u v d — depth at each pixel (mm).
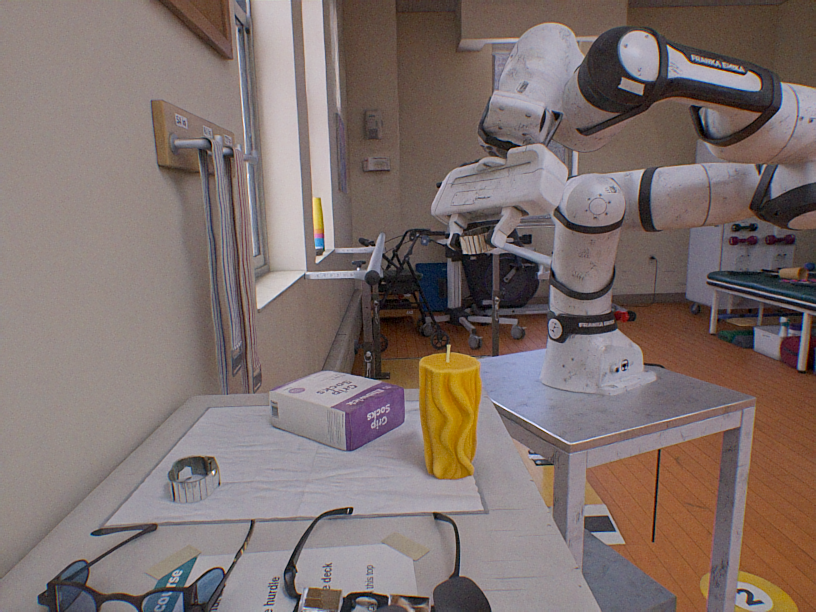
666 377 1057
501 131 689
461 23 4744
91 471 627
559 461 804
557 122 691
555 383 1011
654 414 878
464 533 498
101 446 650
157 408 806
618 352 1002
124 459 704
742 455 951
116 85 712
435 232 3928
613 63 615
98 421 645
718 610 1015
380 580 438
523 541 484
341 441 667
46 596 401
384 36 4776
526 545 478
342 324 3638
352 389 730
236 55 1291
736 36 5206
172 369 865
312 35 3170
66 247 592
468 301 5634
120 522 528
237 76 1295
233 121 1250
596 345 975
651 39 621
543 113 641
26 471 517
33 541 524
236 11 1915
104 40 685
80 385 610
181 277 913
